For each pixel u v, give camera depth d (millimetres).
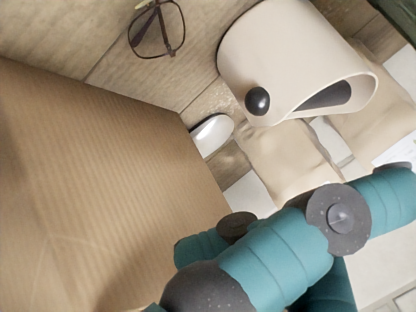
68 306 218
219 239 135
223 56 397
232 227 136
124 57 365
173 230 326
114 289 245
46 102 309
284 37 357
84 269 238
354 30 508
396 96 476
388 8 328
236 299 83
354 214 96
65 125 308
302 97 335
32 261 239
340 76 334
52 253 230
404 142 475
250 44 369
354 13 476
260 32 366
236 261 89
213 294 83
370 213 97
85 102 347
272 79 353
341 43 361
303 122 539
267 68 356
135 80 397
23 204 250
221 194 426
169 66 403
